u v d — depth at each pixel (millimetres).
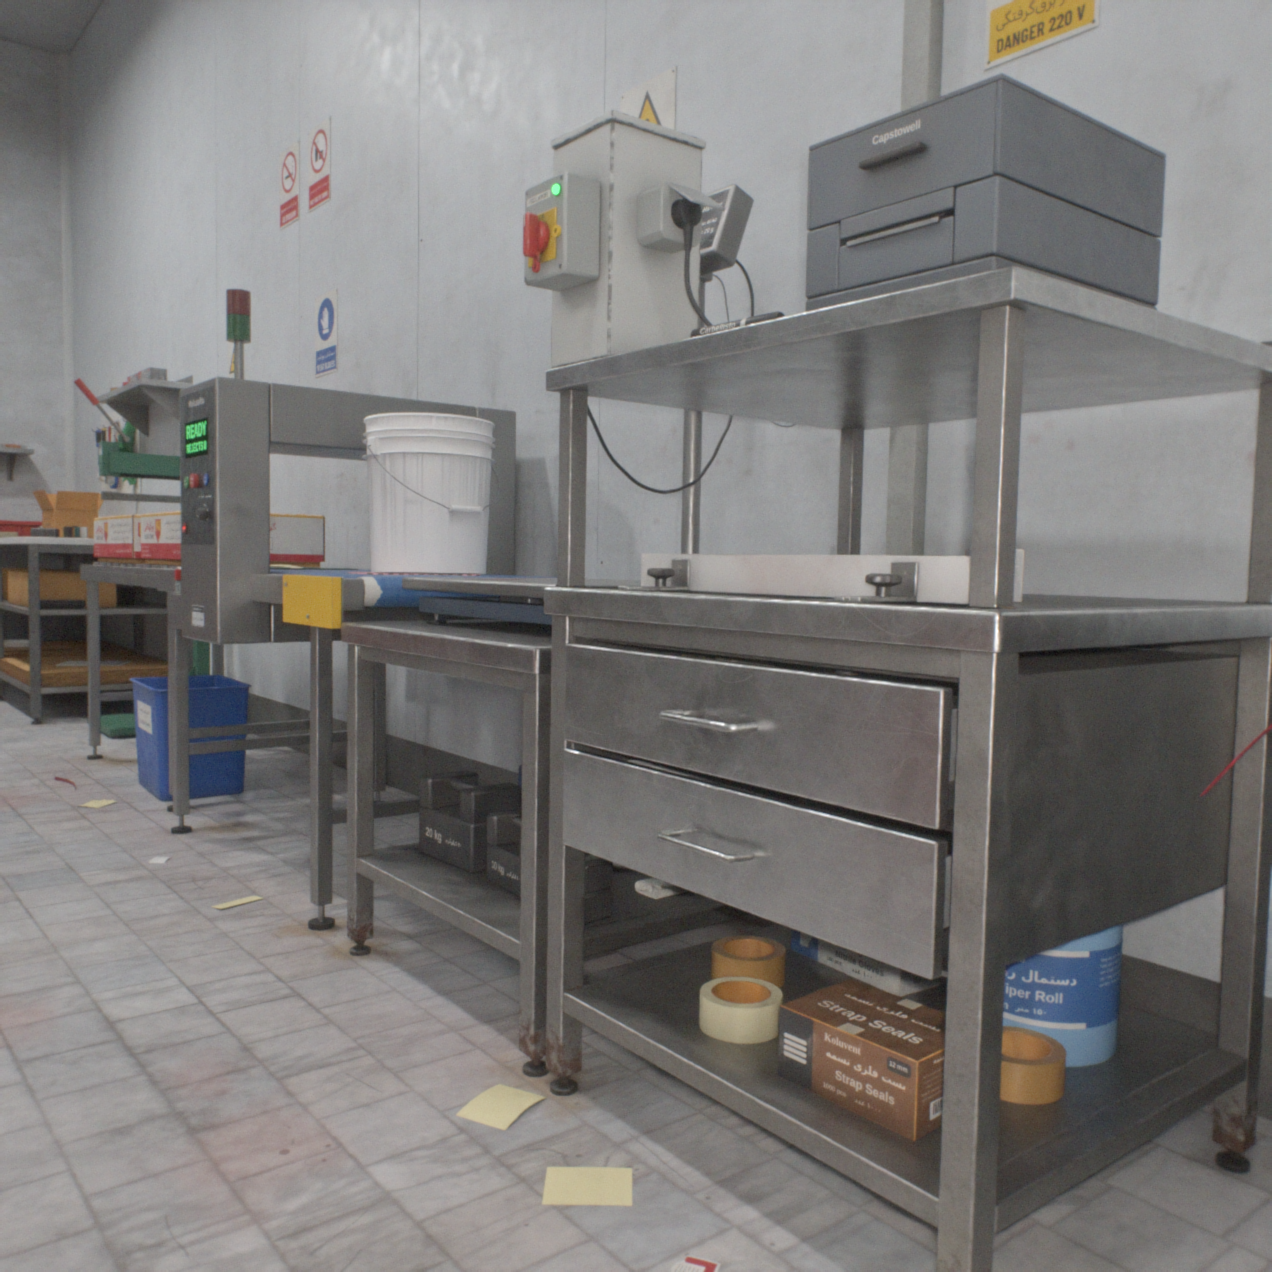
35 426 7352
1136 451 1733
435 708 3564
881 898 1135
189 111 5360
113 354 6610
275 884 2664
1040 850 1177
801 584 1350
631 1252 1270
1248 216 1594
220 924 2369
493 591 1921
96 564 4251
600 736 1509
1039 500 1866
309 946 2245
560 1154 1476
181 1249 1259
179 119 5486
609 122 1465
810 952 1777
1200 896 1674
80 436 7336
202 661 5062
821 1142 1226
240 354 2666
